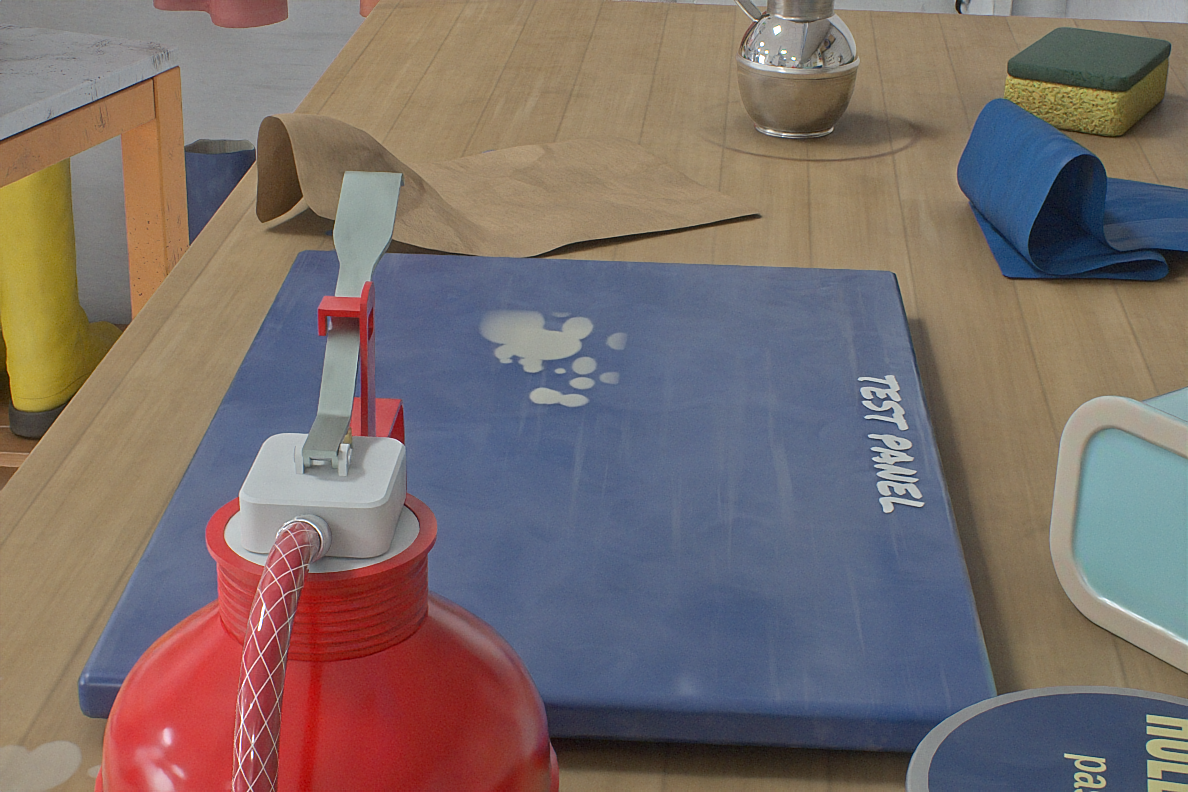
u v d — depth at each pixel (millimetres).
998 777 460
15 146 1516
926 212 1000
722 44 1285
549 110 1145
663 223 967
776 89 1087
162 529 643
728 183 1034
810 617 601
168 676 446
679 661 578
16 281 2585
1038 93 1129
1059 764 465
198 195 2524
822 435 716
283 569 403
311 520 423
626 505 664
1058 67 1122
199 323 852
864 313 821
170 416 768
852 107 1163
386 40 1277
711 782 561
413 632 447
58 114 1554
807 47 1080
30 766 561
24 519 691
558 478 681
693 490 675
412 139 1090
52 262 2599
